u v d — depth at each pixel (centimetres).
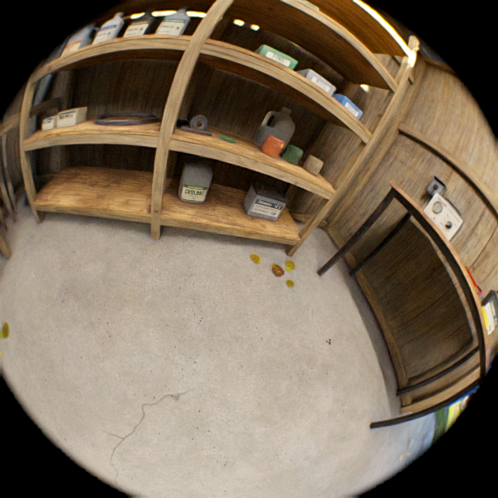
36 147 22.1
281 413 42.6
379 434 29.5
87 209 55.5
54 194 47.5
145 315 53.1
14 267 25.2
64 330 32.0
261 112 80.3
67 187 54.5
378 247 102.7
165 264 71.6
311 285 98.6
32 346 17.2
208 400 40.5
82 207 53.6
